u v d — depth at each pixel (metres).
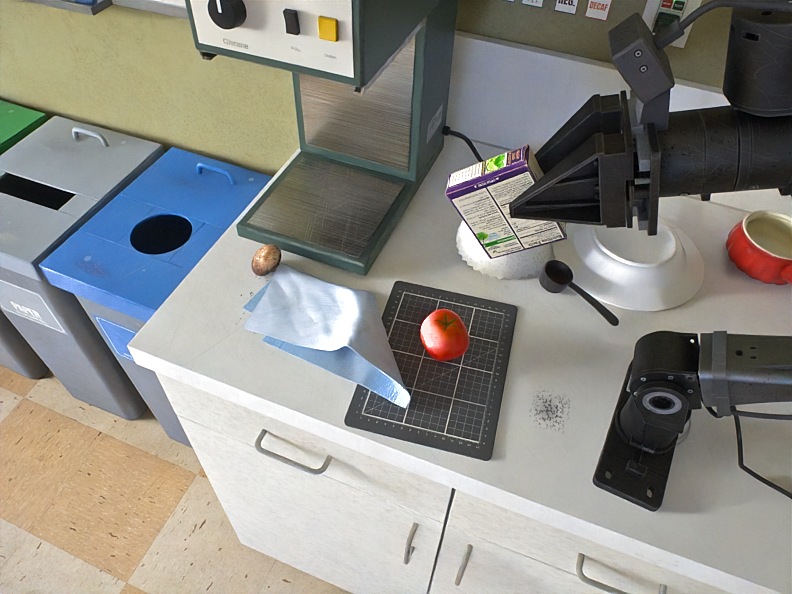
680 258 0.859
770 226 0.915
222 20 0.610
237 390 0.735
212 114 1.315
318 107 0.918
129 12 1.198
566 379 0.755
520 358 0.774
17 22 1.338
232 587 1.425
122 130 1.468
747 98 0.379
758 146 0.397
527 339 0.795
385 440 0.693
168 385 0.861
